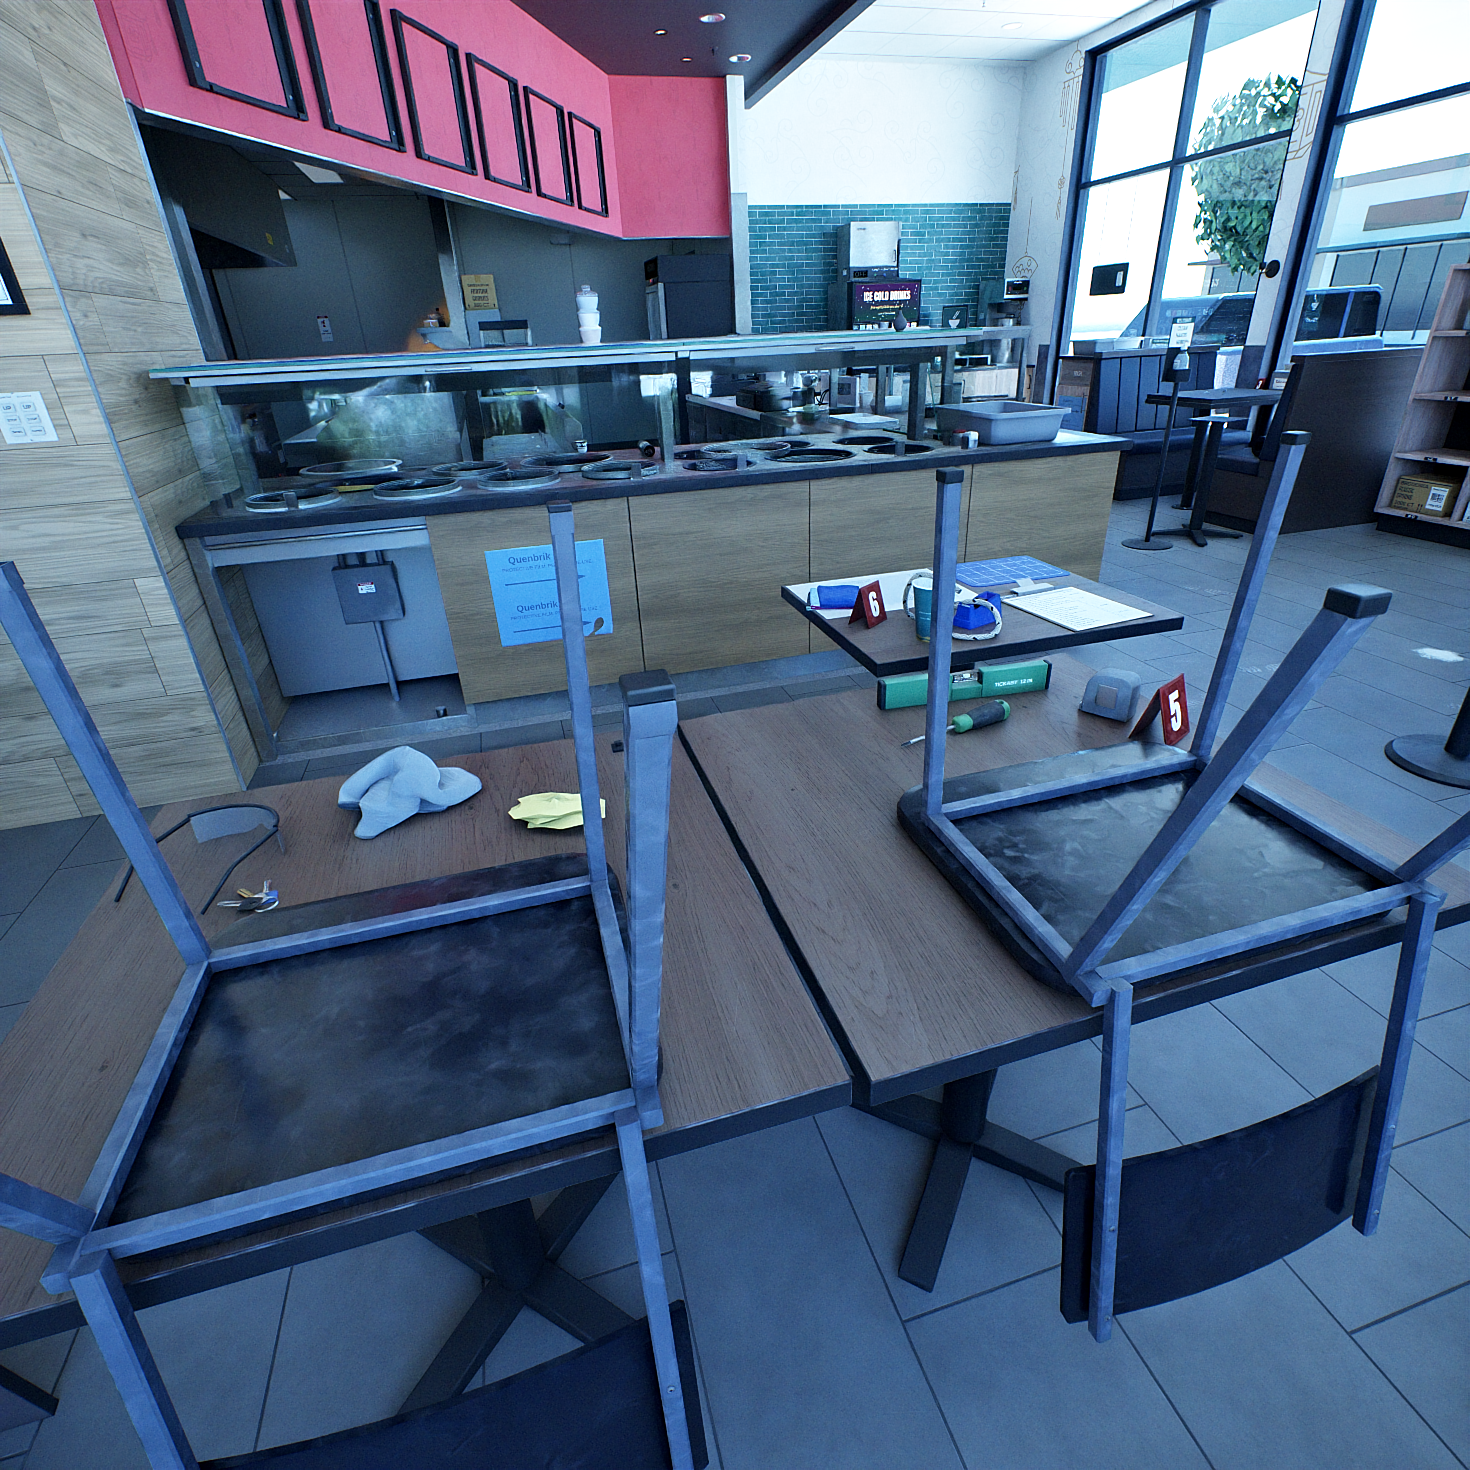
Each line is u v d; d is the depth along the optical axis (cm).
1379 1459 103.9
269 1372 118.1
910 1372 114.7
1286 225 585.2
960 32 710.2
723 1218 135.7
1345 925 81.5
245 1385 116.7
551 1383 67.0
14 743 249.0
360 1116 64.4
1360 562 459.6
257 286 863.3
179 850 105.8
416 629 333.8
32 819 259.9
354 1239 60.7
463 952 81.3
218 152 573.3
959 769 116.1
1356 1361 113.6
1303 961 81.7
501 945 82.0
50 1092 71.6
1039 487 334.5
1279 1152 85.7
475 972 78.6
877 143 810.7
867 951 84.1
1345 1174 91.8
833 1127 150.2
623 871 97.5
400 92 416.0
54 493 224.9
